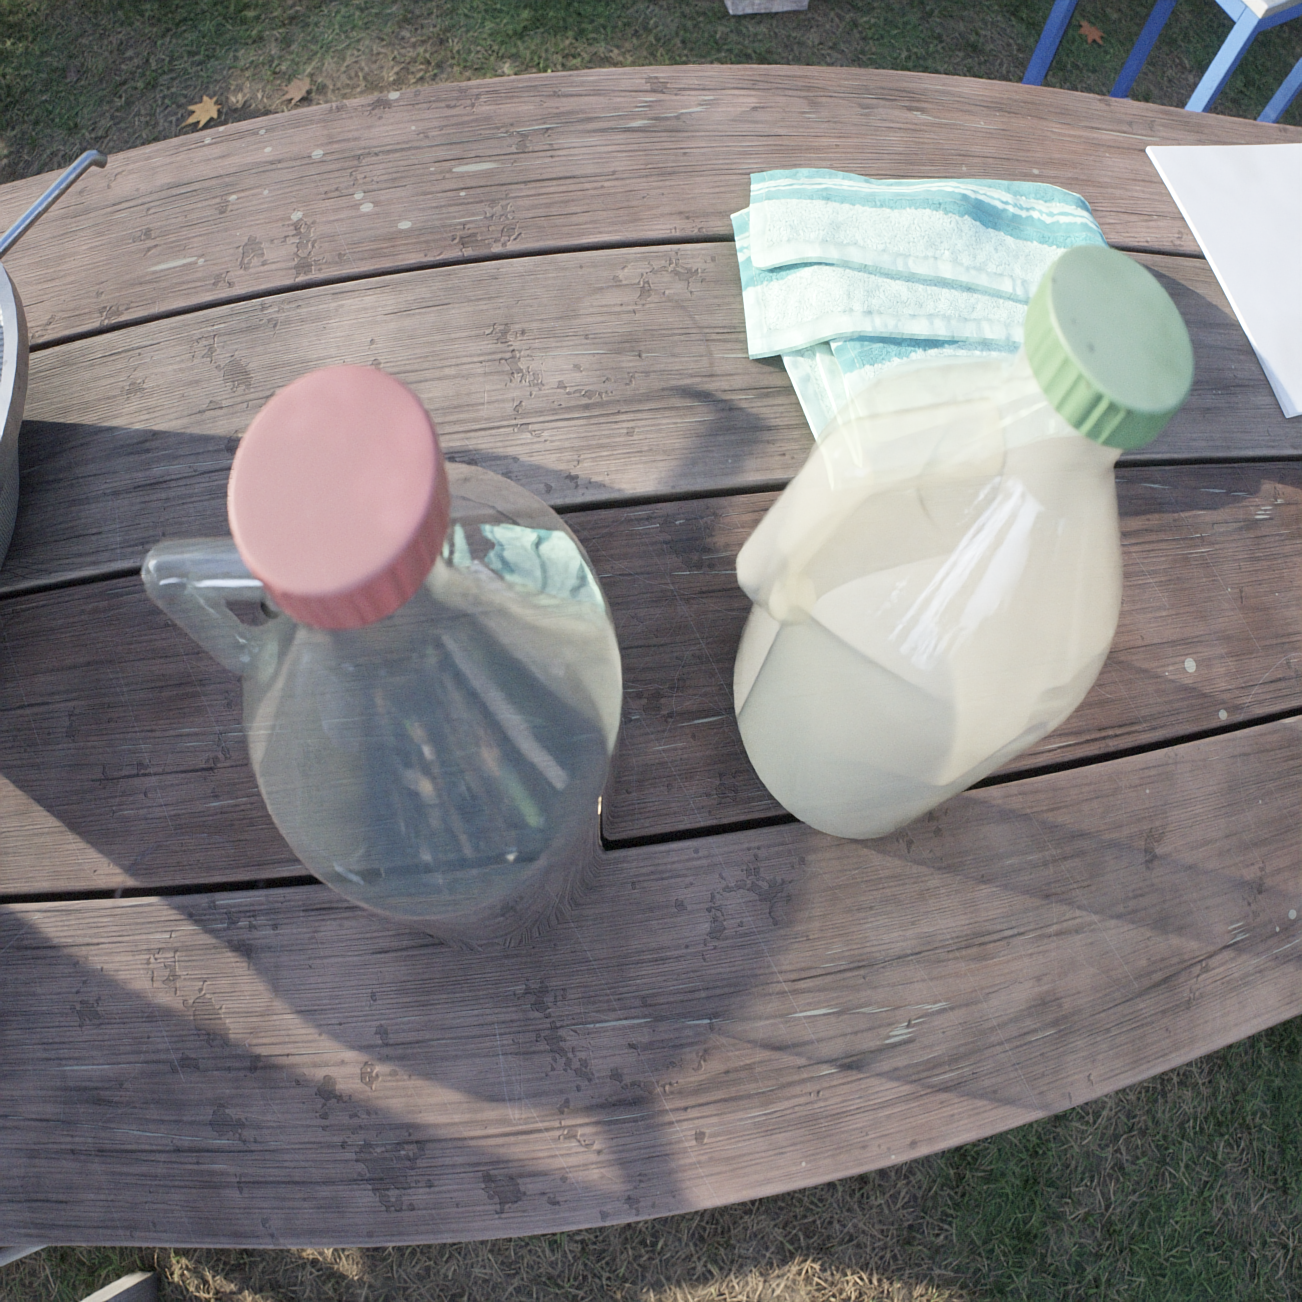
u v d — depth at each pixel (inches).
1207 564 17.77
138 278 18.44
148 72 66.17
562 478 17.30
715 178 19.97
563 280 18.77
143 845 14.71
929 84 21.76
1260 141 22.82
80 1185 12.75
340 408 6.28
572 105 20.52
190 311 18.37
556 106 20.49
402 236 18.98
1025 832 15.71
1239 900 15.46
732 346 18.47
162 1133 13.20
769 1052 14.36
